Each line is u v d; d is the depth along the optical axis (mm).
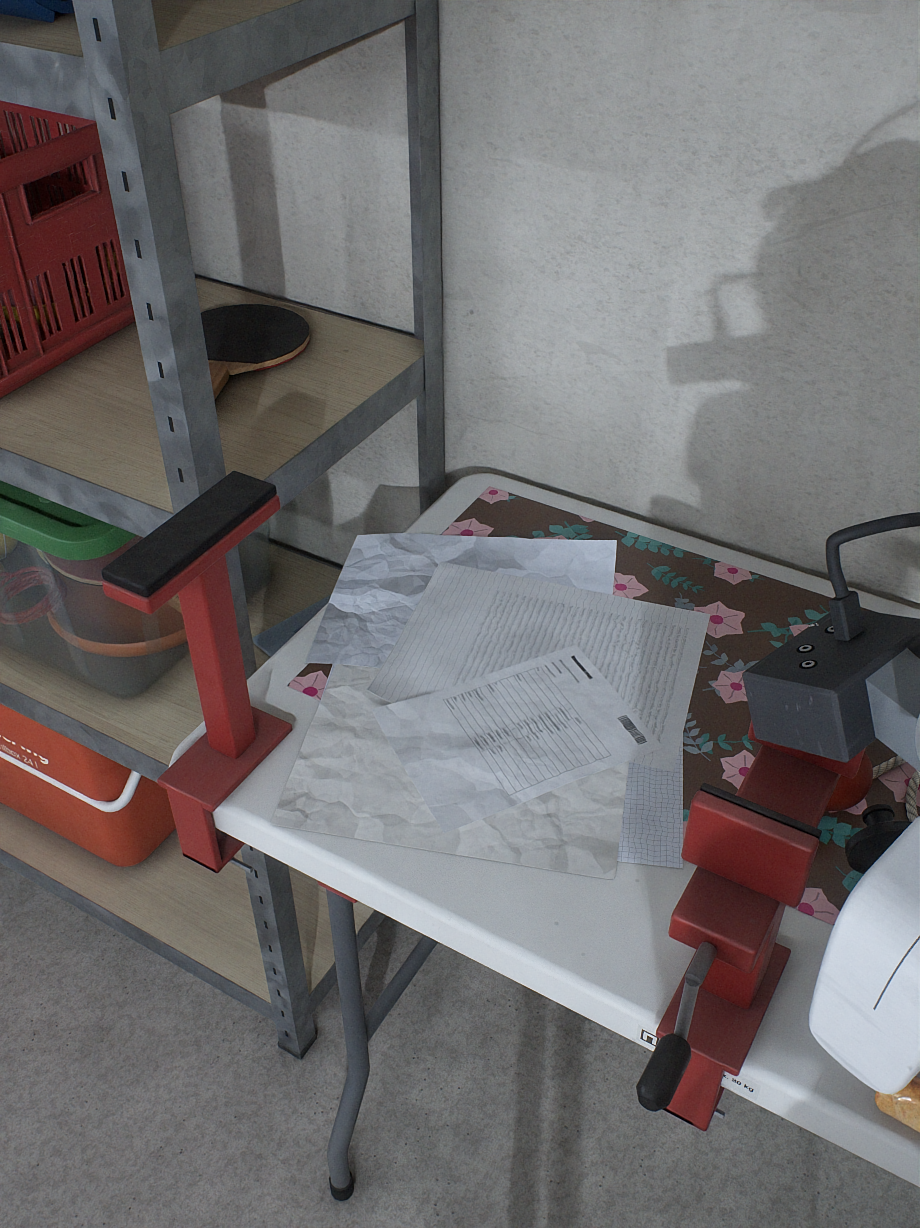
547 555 1209
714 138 1015
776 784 719
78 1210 1446
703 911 648
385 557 1213
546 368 1245
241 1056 1602
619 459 1264
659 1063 645
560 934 863
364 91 1168
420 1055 1602
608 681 1066
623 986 830
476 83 1101
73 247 1206
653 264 1113
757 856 636
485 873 906
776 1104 788
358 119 1190
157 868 1723
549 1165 1486
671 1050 650
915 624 468
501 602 1154
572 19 1020
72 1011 1655
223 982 1591
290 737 1018
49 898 1802
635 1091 1561
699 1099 814
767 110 979
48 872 1718
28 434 1139
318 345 1277
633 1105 1546
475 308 1249
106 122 808
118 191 839
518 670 1076
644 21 989
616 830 935
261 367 1222
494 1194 1459
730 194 1036
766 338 1096
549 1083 1570
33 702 1400
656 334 1154
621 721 1026
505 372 1277
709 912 647
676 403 1187
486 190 1161
